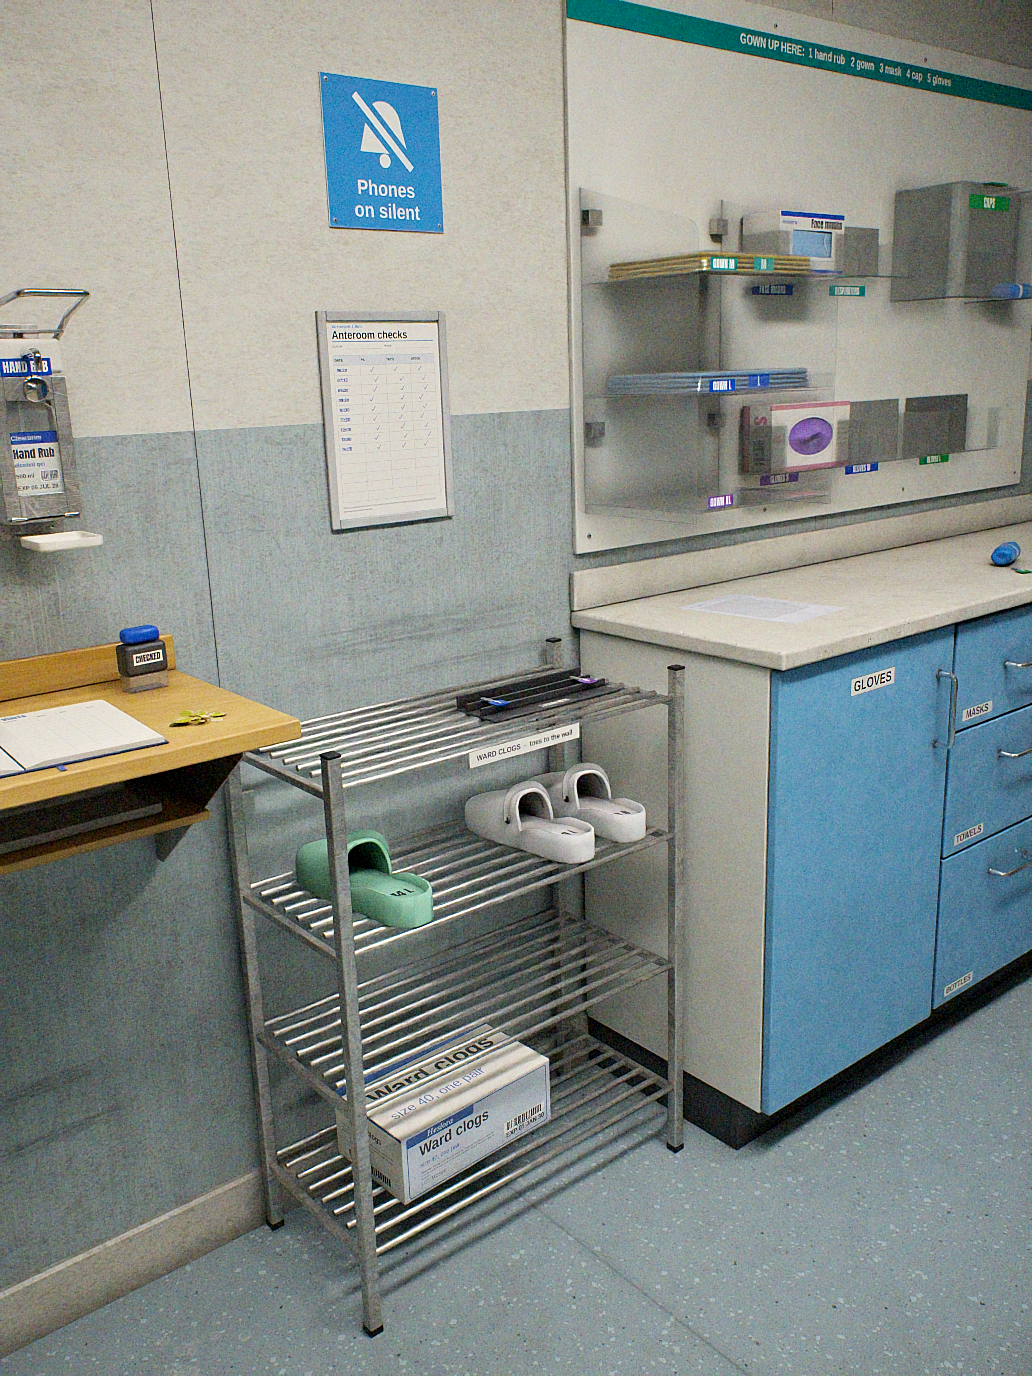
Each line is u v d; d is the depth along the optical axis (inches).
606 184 78.02
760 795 73.25
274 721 54.54
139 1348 66.36
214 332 63.62
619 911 85.87
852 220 94.30
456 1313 68.01
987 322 108.84
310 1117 77.06
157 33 59.07
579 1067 82.48
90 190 58.40
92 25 57.13
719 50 82.16
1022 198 108.78
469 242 72.72
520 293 75.81
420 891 64.92
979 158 103.50
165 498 63.56
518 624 80.66
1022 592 85.30
